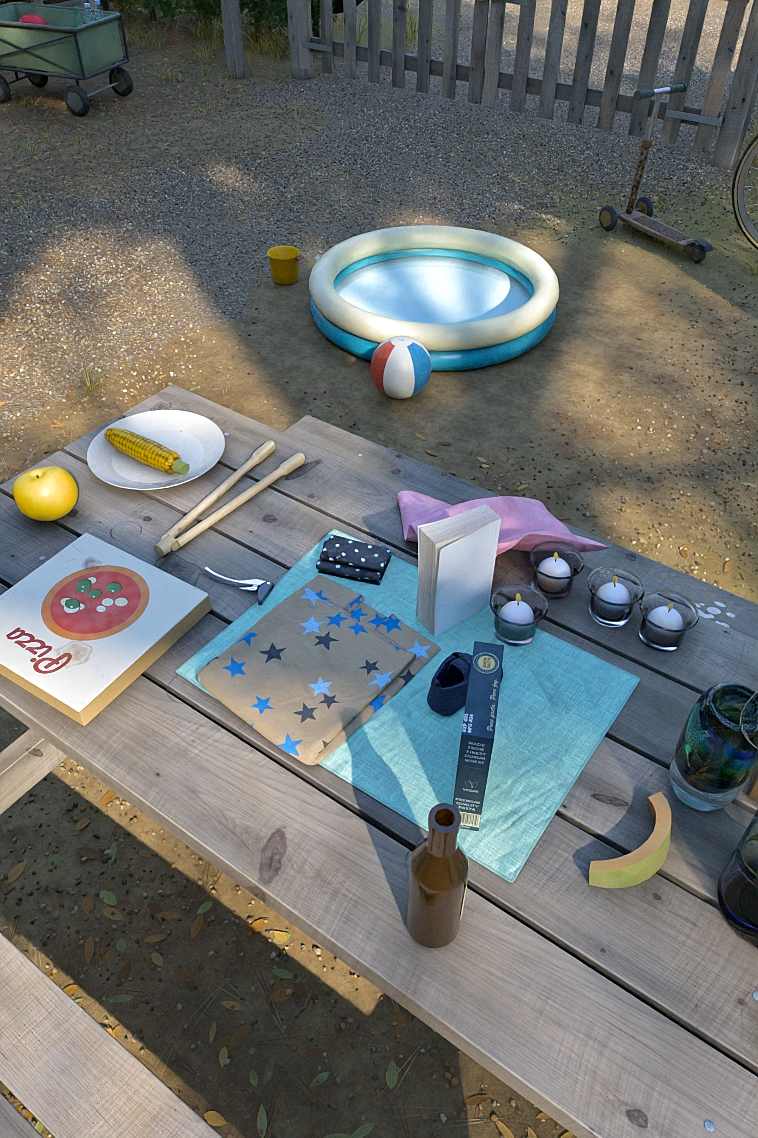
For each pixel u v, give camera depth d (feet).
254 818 3.441
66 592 4.203
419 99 19.266
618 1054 2.822
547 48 16.590
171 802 3.490
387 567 4.510
